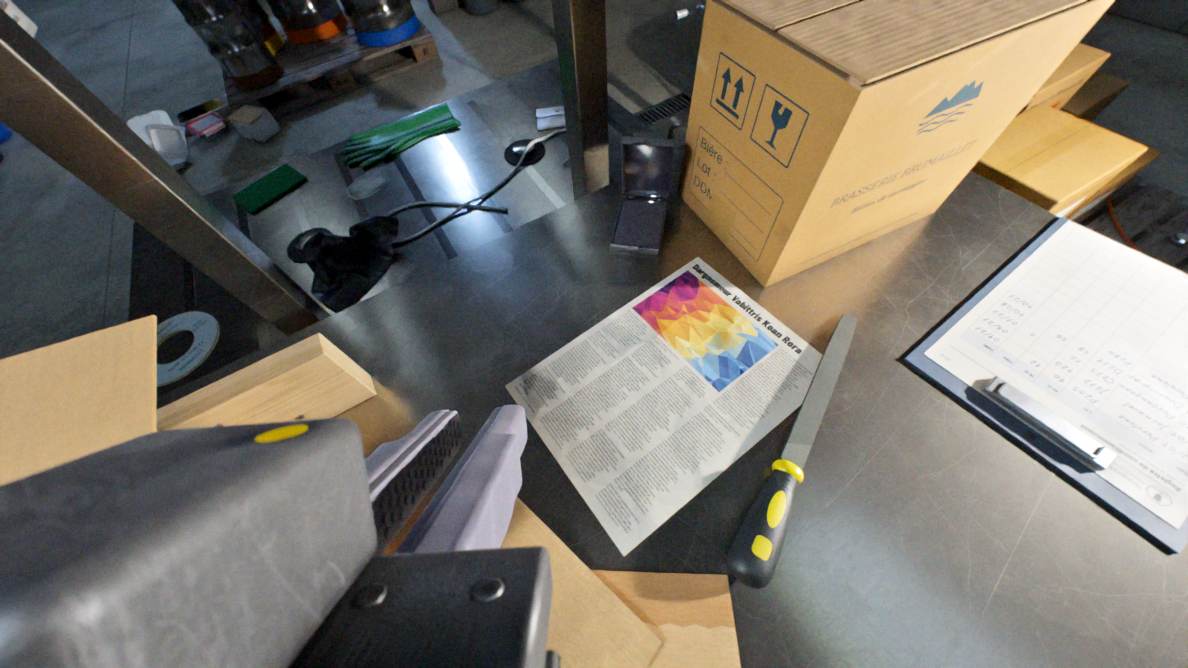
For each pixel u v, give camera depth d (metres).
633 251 0.549
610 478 0.402
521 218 0.867
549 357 0.480
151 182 0.404
